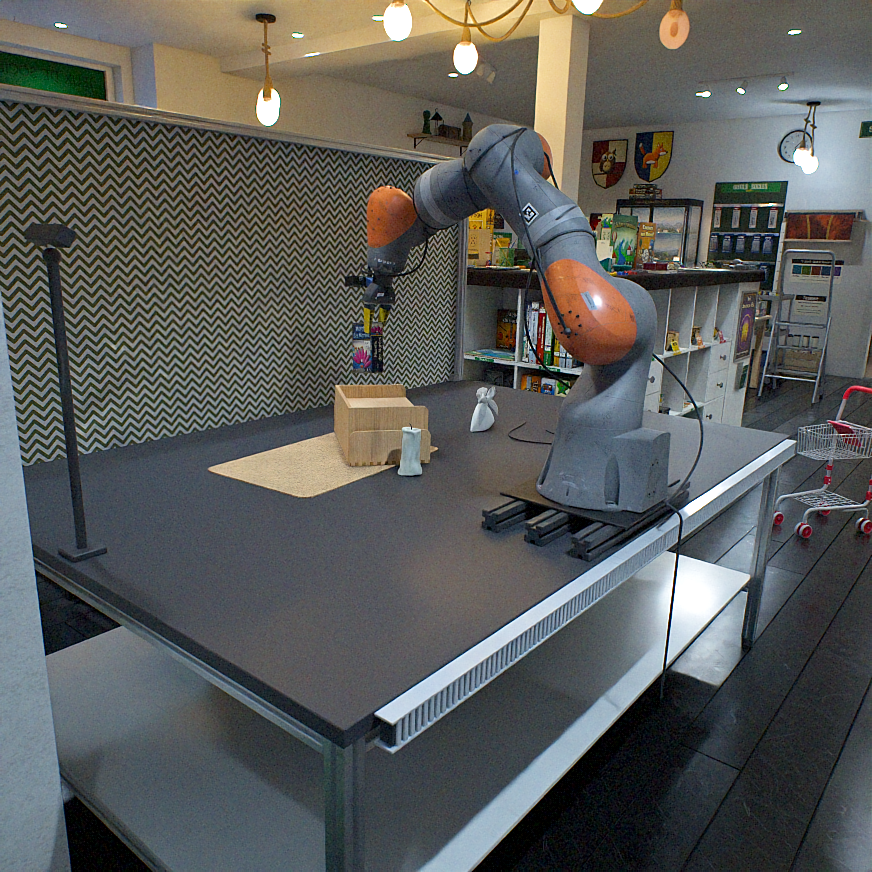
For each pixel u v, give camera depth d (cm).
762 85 635.1
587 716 168.9
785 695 218.9
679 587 234.2
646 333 144.0
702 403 433.7
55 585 274.1
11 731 114.3
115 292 188.9
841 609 272.5
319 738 92.6
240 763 150.8
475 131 813.4
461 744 158.3
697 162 833.6
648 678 184.4
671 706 212.2
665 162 851.5
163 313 200.2
